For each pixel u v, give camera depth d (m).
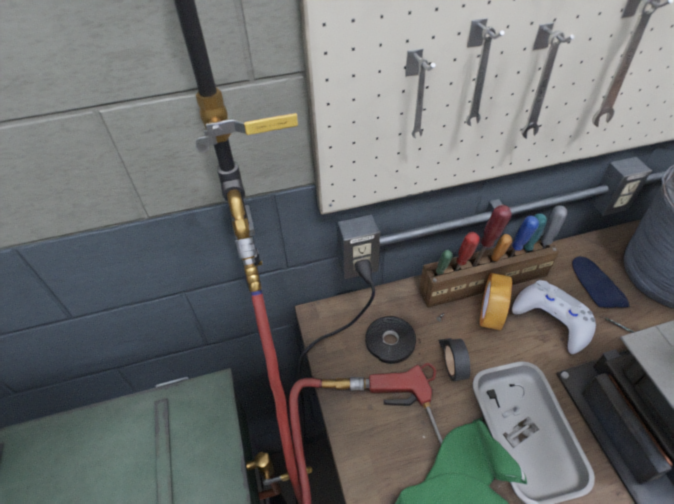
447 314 1.008
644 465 0.755
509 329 0.983
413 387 0.878
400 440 0.839
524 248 1.021
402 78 0.667
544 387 0.874
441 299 1.008
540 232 0.952
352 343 0.965
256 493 0.936
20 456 0.799
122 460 0.794
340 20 0.580
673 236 0.907
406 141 0.755
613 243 1.134
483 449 0.819
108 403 0.859
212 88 0.566
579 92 0.785
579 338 0.921
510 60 0.697
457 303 1.026
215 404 0.857
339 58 0.617
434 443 0.835
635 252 1.028
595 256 1.108
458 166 0.832
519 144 0.836
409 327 0.973
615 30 0.711
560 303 0.964
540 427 0.847
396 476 0.800
